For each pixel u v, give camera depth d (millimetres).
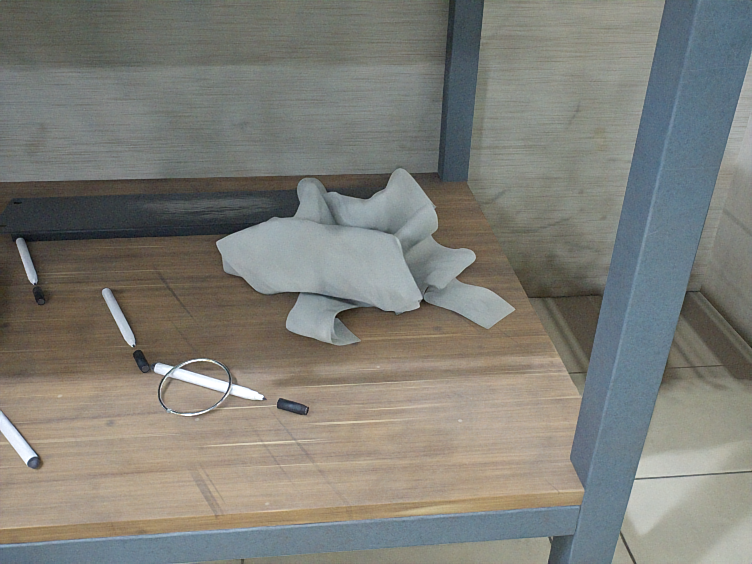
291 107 1010
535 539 792
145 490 543
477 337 717
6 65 945
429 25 974
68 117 986
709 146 417
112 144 1010
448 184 1031
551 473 565
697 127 410
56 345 693
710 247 1196
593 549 585
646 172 437
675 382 1027
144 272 810
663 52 412
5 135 989
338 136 1038
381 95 1014
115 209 910
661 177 424
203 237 883
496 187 1103
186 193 954
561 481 559
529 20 984
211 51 962
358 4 951
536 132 1065
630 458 537
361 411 622
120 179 1024
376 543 555
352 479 556
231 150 1032
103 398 630
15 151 1002
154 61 961
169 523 525
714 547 788
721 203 1157
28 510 525
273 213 909
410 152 1061
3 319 728
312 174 1062
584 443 548
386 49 984
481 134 1058
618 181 1119
